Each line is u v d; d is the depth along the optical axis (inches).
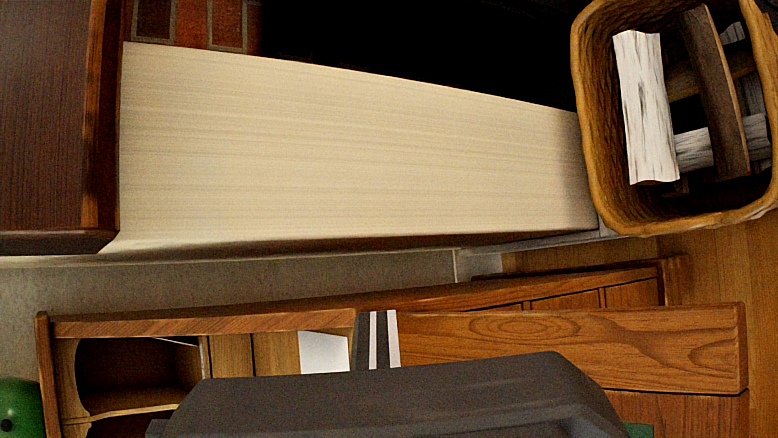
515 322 15.17
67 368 24.91
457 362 5.23
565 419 4.40
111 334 22.71
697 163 32.18
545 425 4.37
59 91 13.78
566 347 13.71
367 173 28.21
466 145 32.61
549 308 28.95
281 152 25.55
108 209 14.69
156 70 22.47
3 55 12.87
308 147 26.42
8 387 24.01
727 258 36.39
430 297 25.34
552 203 36.66
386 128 29.32
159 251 25.86
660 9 33.49
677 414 11.03
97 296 34.13
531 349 14.68
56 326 22.96
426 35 40.89
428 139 30.93
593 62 36.47
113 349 33.06
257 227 24.35
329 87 27.58
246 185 24.31
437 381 4.97
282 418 4.61
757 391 33.80
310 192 26.15
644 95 31.96
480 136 33.43
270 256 37.92
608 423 4.53
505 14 37.96
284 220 25.17
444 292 29.90
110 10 15.15
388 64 49.76
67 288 33.01
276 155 25.38
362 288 46.48
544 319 14.33
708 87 28.23
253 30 42.22
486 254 54.47
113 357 32.97
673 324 11.27
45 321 22.51
